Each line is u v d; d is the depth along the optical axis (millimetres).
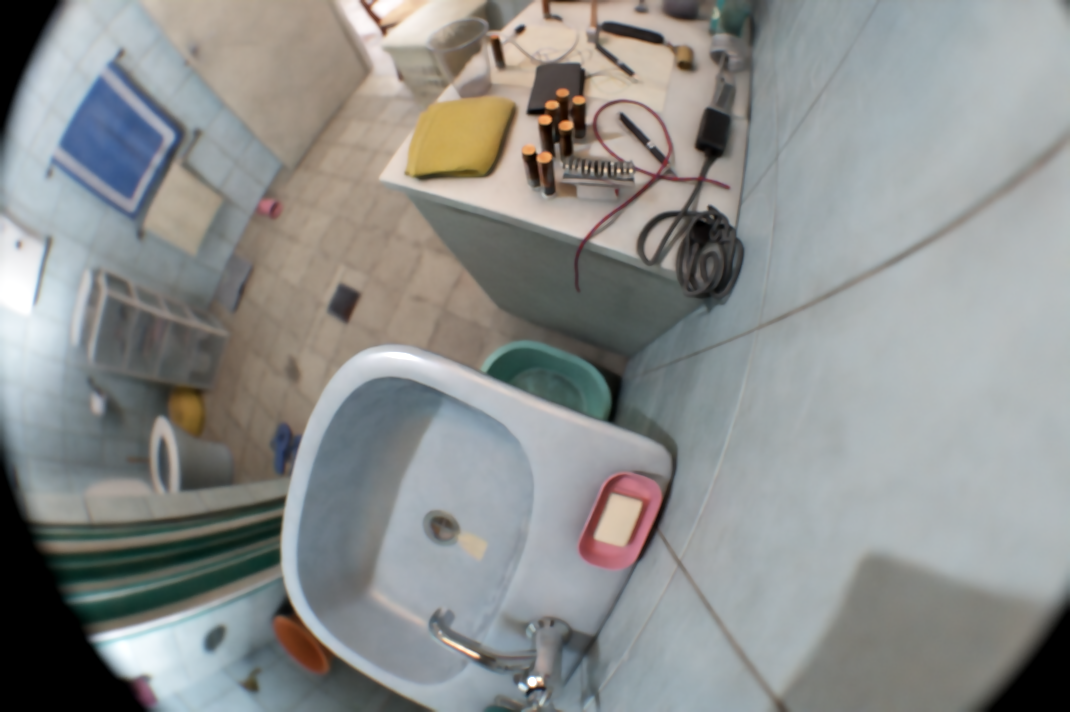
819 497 105
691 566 176
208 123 883
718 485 204
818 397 139
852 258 142
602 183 370
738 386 244
